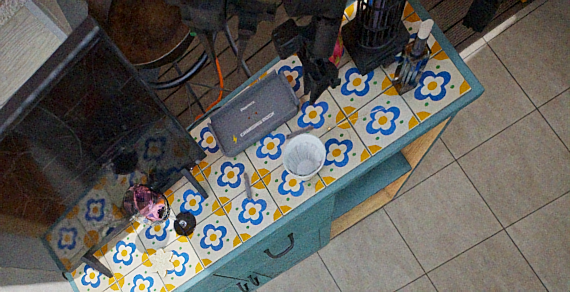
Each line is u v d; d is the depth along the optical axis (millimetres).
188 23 380
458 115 1348
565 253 1256
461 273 1340
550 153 1270
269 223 692
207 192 726
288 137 678
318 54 488
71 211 571
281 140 687
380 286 1414
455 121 1350
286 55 471
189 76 840
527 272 1285
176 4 380
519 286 1291
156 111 494
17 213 501
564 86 1262
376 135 642
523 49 1295
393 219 1404
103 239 709
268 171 693
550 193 1269
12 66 907
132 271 769
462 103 610
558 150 1264
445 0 1364
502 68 1312
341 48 587
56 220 567
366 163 650
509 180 1302
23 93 371
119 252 777
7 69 907
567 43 1260
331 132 663
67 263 705
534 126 1284
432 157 1370
